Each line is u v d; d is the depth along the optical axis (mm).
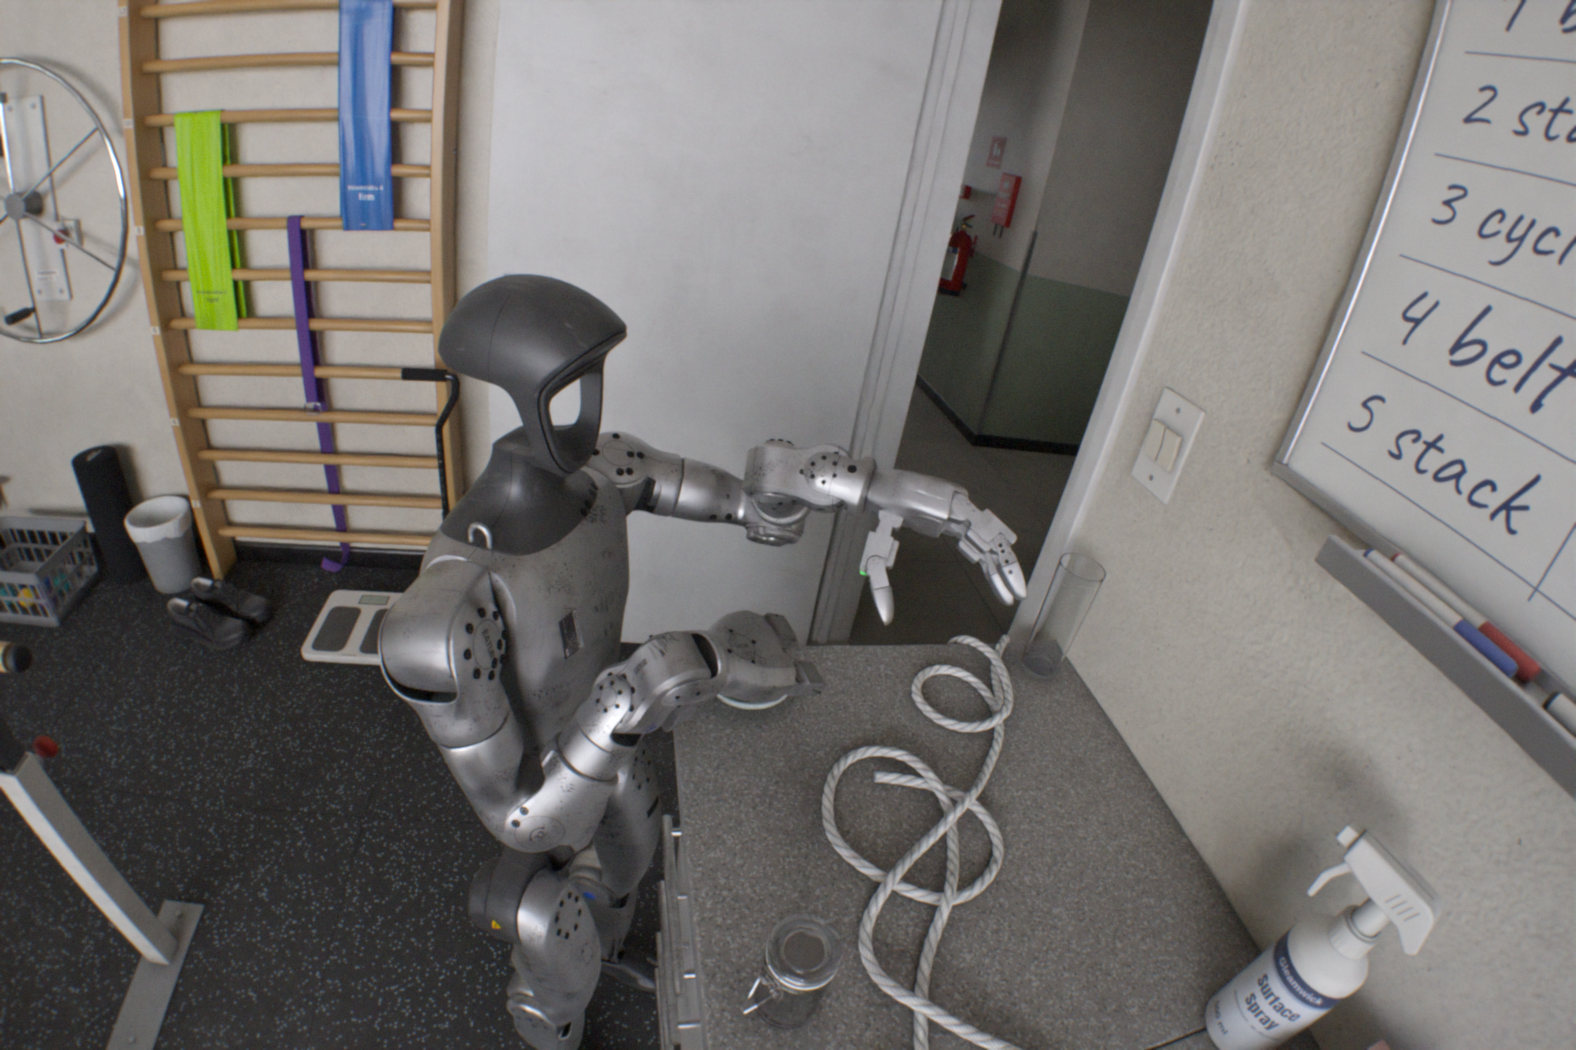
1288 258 556
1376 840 373
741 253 1532
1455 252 386
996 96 3679
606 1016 1136
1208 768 635
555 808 530
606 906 1027
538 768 565
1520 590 345
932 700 782
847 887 557
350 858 1279
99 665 1478
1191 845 636
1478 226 365
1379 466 461
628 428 1712
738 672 576
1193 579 681
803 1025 446
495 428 1649
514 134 1308
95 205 1352
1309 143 518
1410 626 365
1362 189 470
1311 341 537
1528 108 312
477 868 1345
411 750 1567
